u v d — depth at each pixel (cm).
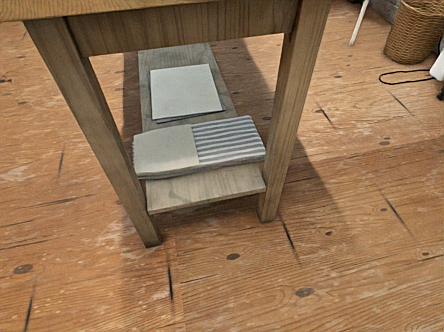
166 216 97.4
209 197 76.6
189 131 88.8
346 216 96.6
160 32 41.5
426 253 87.9
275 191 81.3
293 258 87.3
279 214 97.4
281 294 80.6
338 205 99.5
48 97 142.6
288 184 105.7
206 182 79.9
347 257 87.3
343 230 93.3
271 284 82.4
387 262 86.2
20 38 184.8
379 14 201.9
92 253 89.1
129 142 121.1
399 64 158.8
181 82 110.8
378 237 91.5
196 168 81.6
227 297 80.2
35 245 91.1
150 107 102.2
